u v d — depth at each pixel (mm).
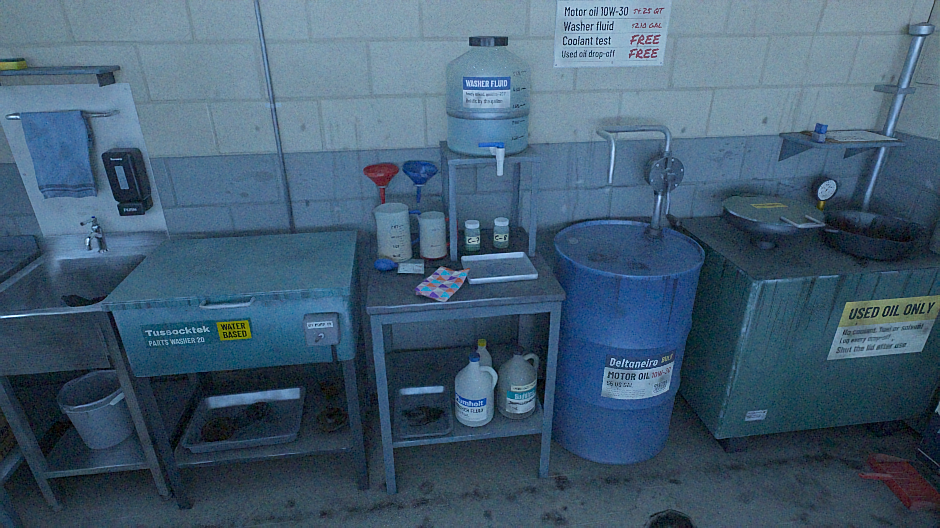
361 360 2433
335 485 2154
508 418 2123
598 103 2201
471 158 1883
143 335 1712
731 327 2065
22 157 1997
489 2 1986
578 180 2332
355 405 1951
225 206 2181
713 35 2146
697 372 2330
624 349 1989
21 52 1860
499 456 2289
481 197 2307
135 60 1916
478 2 1981
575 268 1985
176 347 1746
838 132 2331
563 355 2175
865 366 2150
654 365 2037
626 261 2012
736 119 2308
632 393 2081
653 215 2206
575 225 2321
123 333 1701
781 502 2062
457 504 2065
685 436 2388
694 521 1988
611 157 1870
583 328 2042
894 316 2056
